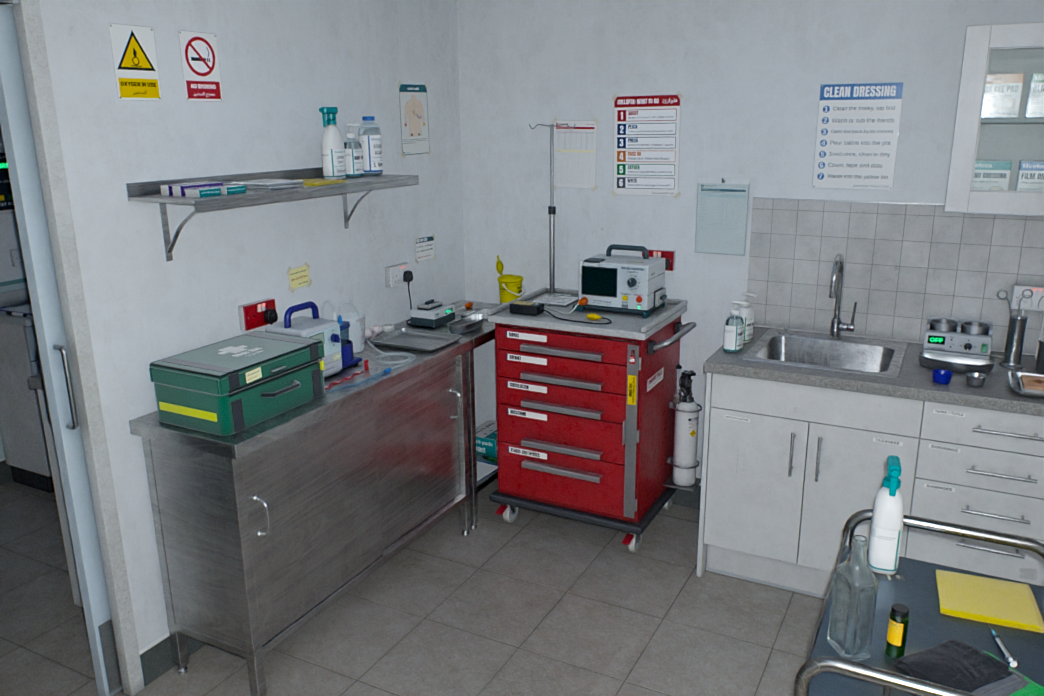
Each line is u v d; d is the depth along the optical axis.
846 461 2.943
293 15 2.963
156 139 2.524
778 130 3.335
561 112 3.747
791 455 2.987
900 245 3.219
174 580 2.660
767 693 2.656
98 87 2.339
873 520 1.838
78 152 2.309
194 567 2.594
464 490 3.610
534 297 3.819
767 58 3.289
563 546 3.576
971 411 2.714
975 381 2.736
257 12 2.815
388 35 3.445
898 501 1.803
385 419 3.069
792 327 3.488
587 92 3.668
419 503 3.340
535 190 3.901
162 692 2.688
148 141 2.500
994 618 1.662
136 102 2.450
